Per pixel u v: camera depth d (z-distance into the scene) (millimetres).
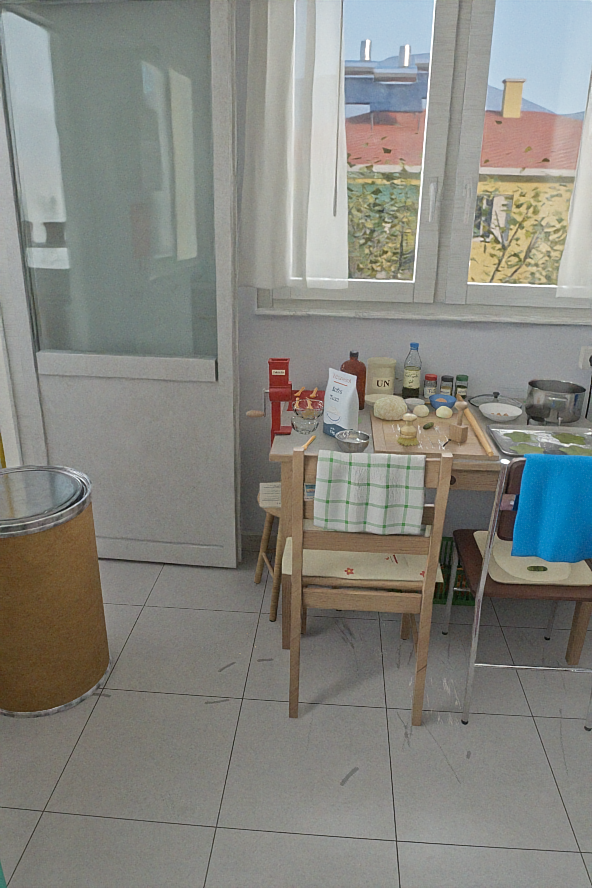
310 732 1874
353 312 2435
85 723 1888
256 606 2455
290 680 1884
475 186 2271
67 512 1760
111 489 2622
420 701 1872
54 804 1628
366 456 1600
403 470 1600
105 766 1745
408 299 2433
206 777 1719
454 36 2106
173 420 2480
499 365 2489
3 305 2445
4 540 1686
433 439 2004
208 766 1753
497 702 1997
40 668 1854
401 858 1509
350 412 1994
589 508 1625
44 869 1464
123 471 2585
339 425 2020
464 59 2146
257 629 2324
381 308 2473
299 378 2568
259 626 2340
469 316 2402
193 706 1963
